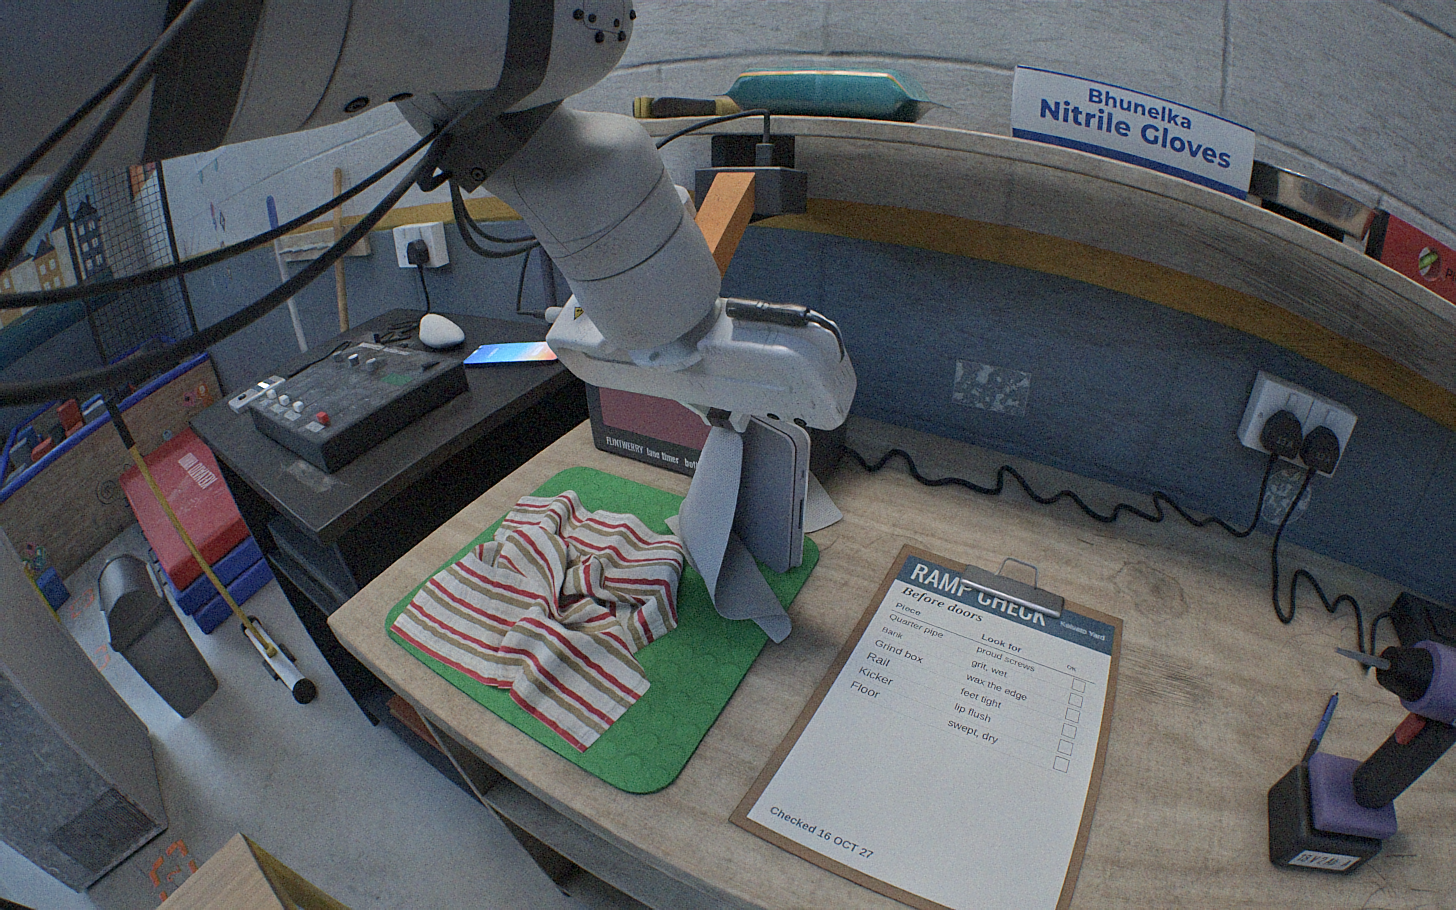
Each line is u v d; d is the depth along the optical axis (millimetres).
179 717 1189
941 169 570
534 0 132
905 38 498
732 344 308
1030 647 449
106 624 976
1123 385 595
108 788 718
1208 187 325
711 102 560
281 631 1548
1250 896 236
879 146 586
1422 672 160
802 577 526
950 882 296
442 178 201
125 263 2555
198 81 67
